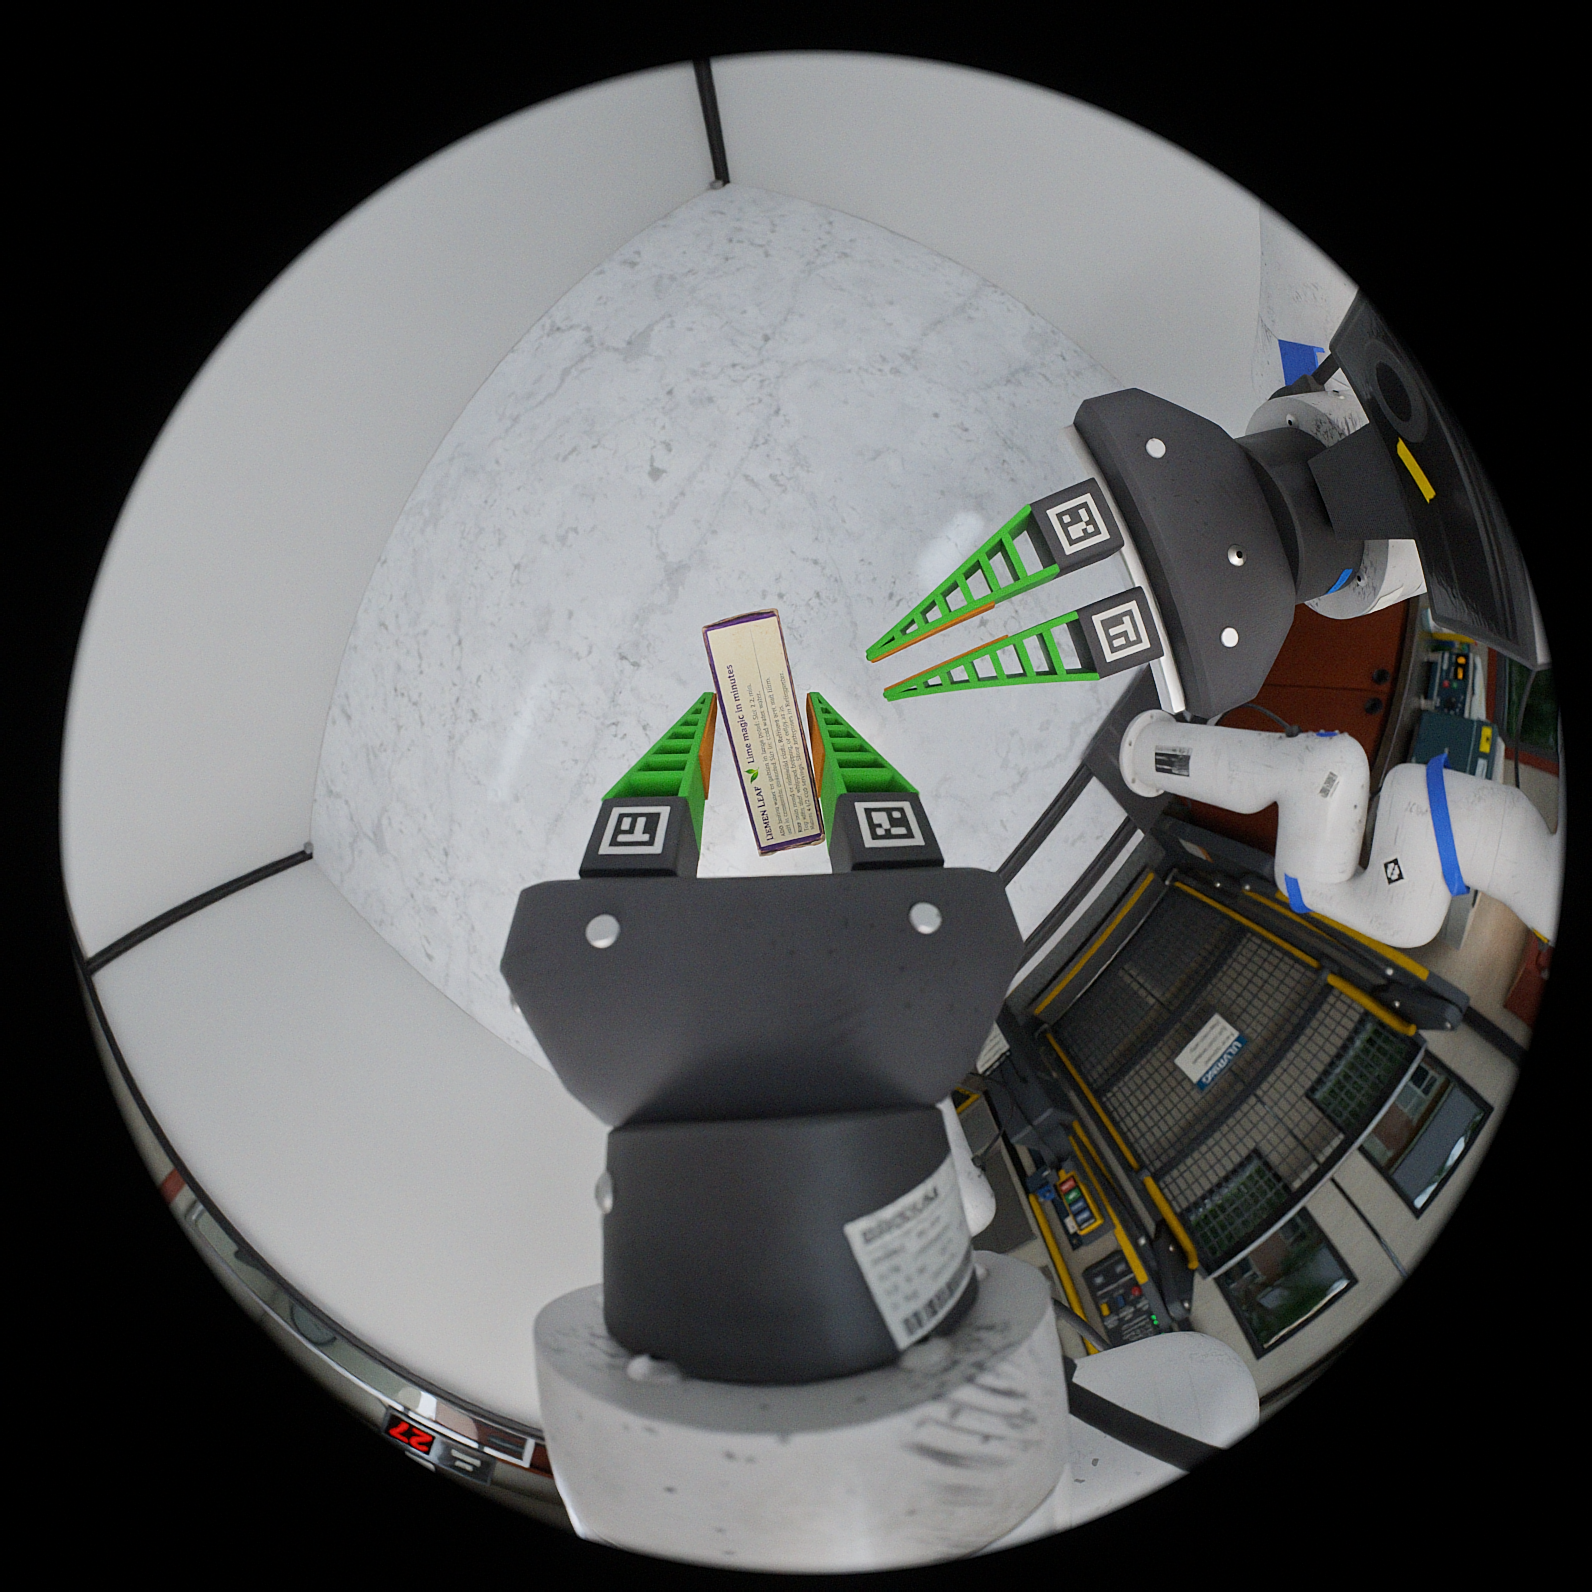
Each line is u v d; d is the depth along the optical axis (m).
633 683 0.481
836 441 0.408
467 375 0.309
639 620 0.461
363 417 0.218
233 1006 0.232
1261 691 0.935
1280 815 0.265
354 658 0.446
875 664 0.481
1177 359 0.252
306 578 0.296
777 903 0.069
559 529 0.425
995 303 0.331
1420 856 0.112
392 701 0.469
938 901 0.072
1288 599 0.064
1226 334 0.160
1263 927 0.913
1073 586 0.453
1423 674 0.372
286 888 0.443
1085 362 0.354
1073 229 0.156
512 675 0.471
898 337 0.360
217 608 0.166
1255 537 0.062
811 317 0.351
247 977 0.283
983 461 0.412
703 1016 0.054
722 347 0.363
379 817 0.516
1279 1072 0.703
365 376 0.173
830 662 0.479
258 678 0.287
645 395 0.380
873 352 0.369
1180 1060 0.965
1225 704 0.085
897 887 0.073
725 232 0.285
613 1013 0.053
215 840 0.275
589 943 0.060
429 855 0.535
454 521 0.407
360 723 0.474
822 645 0.474
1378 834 0.159
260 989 0.296
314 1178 0.192
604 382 0.368
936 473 0.418
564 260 0.243
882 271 0.320
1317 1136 0.462
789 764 0.143
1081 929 1.512
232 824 0.310
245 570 0.186
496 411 0.363
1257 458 0.051
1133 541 0.090
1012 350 0.358
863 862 0.086
